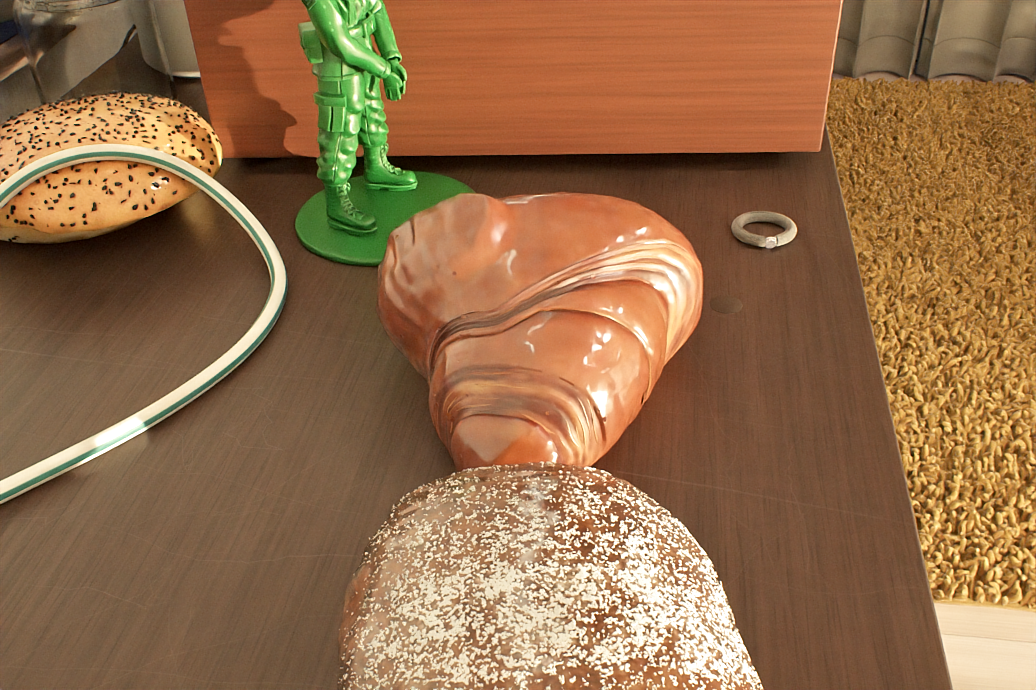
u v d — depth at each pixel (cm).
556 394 29.0
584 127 46.1
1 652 26.4
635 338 30.6
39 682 25.6
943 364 175.8
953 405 167.4
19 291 40.9
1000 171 234.5
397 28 43.9
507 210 31.9
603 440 29.9
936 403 167.4
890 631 25.7
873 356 35.1
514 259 31.0
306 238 42.8
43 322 39.0
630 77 44.6
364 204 45.0
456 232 31.6
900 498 29.5
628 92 45.0
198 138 43.9
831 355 35.2
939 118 257.8
